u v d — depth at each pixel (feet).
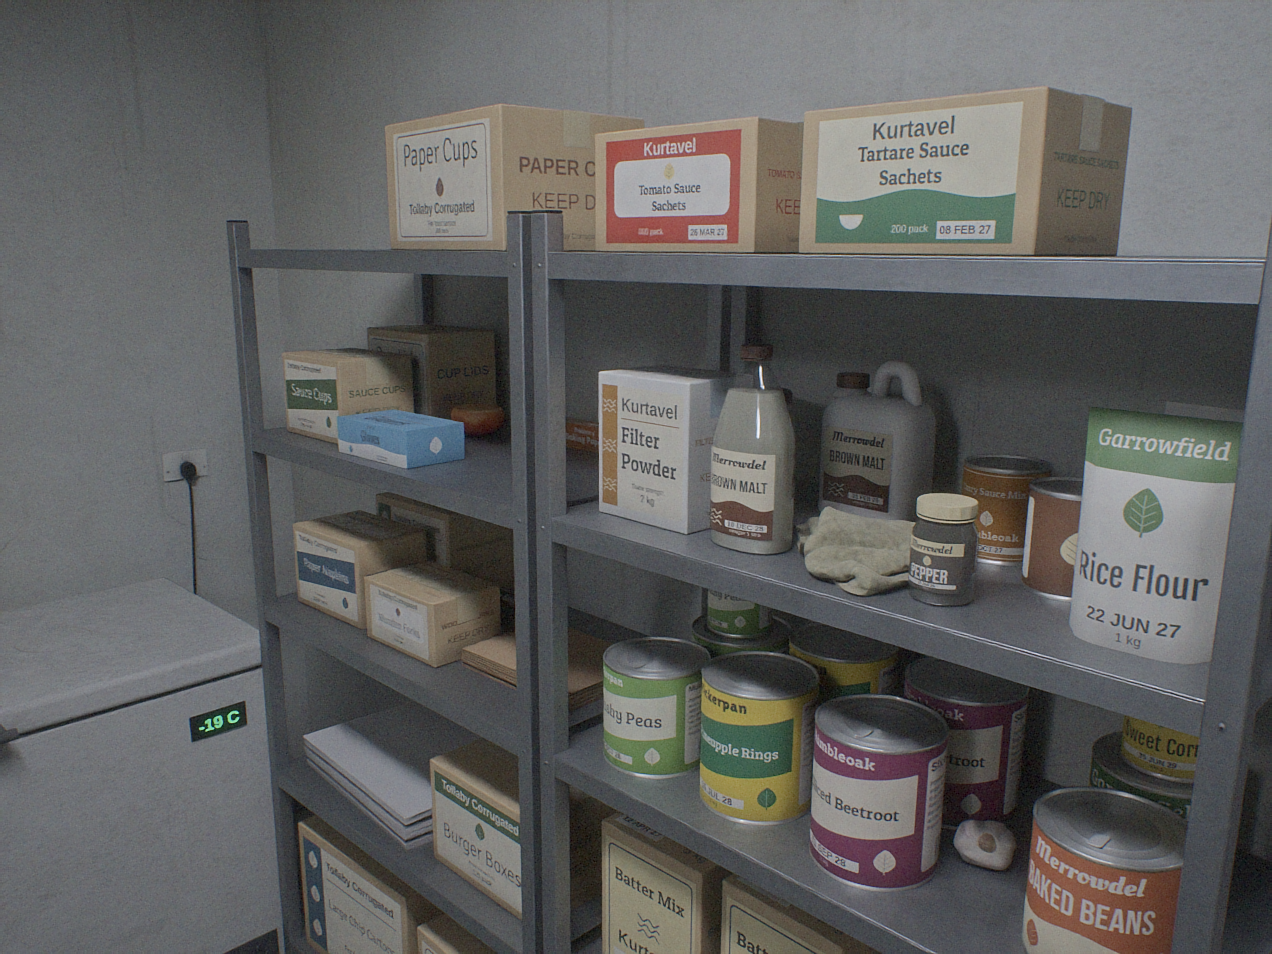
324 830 7.317
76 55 7.932
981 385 4.756
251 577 9.632
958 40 4.583
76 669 6.784
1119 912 3.290
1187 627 3.069
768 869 4.098
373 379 6.453
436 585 6.237
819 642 4.890
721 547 4.267
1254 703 2.805
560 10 6.301
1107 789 3.715
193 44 8.520
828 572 3.784
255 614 9.720
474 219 5.006
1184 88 3.985
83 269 8.206
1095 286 2.873
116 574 8.763
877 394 4.555
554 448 4.668
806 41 5.127
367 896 6.892
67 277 8.134
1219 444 3.004
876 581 3.655
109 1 8.033
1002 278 3.056
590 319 6.535
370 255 5.449
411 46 7.415
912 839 3.905
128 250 8.420
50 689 6.477
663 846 4.929
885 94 4.871
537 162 4.877
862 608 3.589
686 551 4.208
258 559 6.993
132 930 6.984
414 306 7.892
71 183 8.048
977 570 3.979
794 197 4.013
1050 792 3.690
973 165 3.243
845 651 4.783
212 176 8.798
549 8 6.366
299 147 8.734
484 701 5.571
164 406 8.821
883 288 3.340
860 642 4.893
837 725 4.039
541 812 5.120
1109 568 3.170
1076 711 4.676
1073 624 3.346
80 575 8.559
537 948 5.367
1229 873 2.922
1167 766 3.768
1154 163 4.100
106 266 8.322
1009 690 4.369
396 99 7.643
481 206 4.941
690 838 4.391
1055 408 4.530
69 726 6.487
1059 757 4.767
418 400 6.815
